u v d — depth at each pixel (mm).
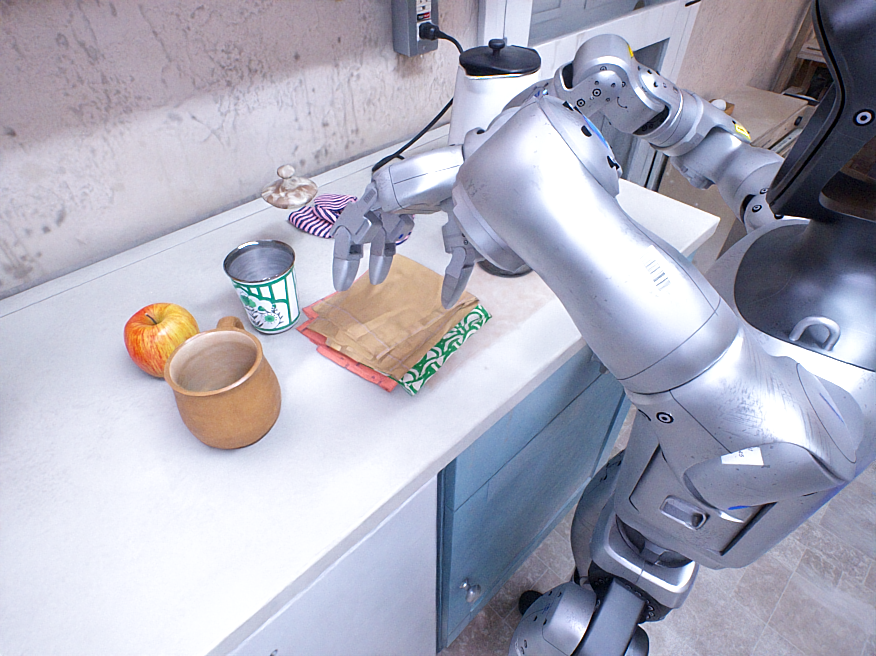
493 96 713
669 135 548
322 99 883
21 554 439
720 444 252
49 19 588
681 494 405
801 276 323
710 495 277
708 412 245
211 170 809
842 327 303
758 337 314
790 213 309
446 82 1063
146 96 695
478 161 245
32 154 640
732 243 2160
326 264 739
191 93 733
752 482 261
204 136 776
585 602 593
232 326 519
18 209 658
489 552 969
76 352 611
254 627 420
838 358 295
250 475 495
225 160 817
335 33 840
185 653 387
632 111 516
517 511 962
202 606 411
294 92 841
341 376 586
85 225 722
